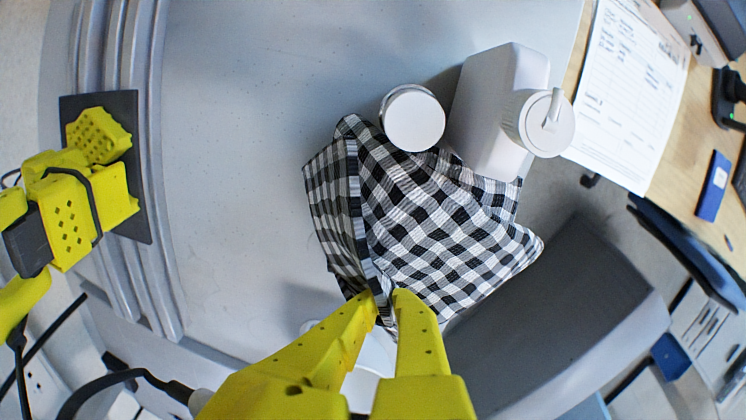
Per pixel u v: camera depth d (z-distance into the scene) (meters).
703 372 0.825
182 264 0.280
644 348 0.733
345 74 0.196
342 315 0.100
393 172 0.144
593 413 1.030
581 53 0.288
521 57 0.100
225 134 0.219
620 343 0.713
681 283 1.298
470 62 0.165
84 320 0.381
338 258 0.155
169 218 0.257
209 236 0.261
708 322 0.953
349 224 0.106
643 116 0.302
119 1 0.132
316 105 0.207
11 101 0.151
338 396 0.052
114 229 0.213
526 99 0.085
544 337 0.940
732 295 0.268
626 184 0.347
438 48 0.184
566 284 1.067
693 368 1.187
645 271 1.269
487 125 0.120
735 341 0.648
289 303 0.287
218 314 0.306
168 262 0.262
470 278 0.162
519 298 1.189
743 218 0.336
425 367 0.070
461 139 0.158
